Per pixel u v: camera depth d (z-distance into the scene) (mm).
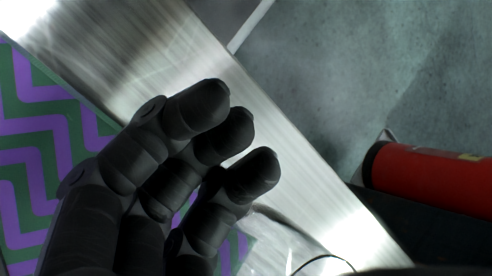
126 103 259
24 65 224
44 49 232
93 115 247
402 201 1043
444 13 1580
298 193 343
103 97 252
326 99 1305
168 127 126
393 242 417
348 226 379
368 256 398
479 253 846
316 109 1287
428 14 1528
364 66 1378
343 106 1347
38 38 229
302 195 346
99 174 121
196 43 280
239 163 145
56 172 239
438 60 1589
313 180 350
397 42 1452
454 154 1041
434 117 1613
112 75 253
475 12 1694
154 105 130
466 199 962
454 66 1649
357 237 387
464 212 980
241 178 142
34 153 232
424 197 1057
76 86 243
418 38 1511
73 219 107
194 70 281
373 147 1209
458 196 977
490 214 929
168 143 129
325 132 1318
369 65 1390
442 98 1628
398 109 1494
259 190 142
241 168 142
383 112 1453
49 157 236
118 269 116
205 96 121
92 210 111
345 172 1385
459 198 976
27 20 225
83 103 243
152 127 126
